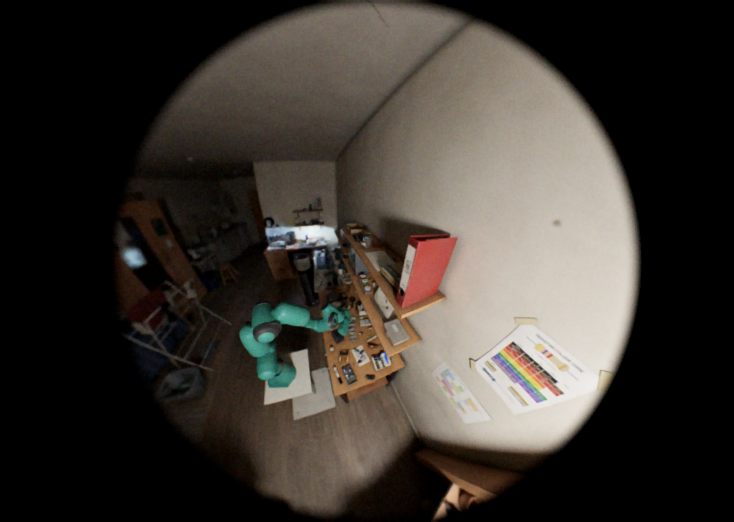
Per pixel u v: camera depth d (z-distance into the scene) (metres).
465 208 0.372
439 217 0.477
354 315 1.254
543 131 0.147
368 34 0.218
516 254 0.259
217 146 0.900
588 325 0.128
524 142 0.185
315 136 1.142
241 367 1.118
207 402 0.708
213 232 2.497
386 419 0.941
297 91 0.477
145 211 0.838
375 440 0.784
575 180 0.129
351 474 0.554
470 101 0.248
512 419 0.232
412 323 0.754
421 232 0.586
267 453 0.565
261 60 0.255
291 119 0.758
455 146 0.342
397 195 0.707
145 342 0.594
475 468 0.276
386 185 0.794
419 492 0.449
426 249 0.341
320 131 1.033
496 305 0.317
